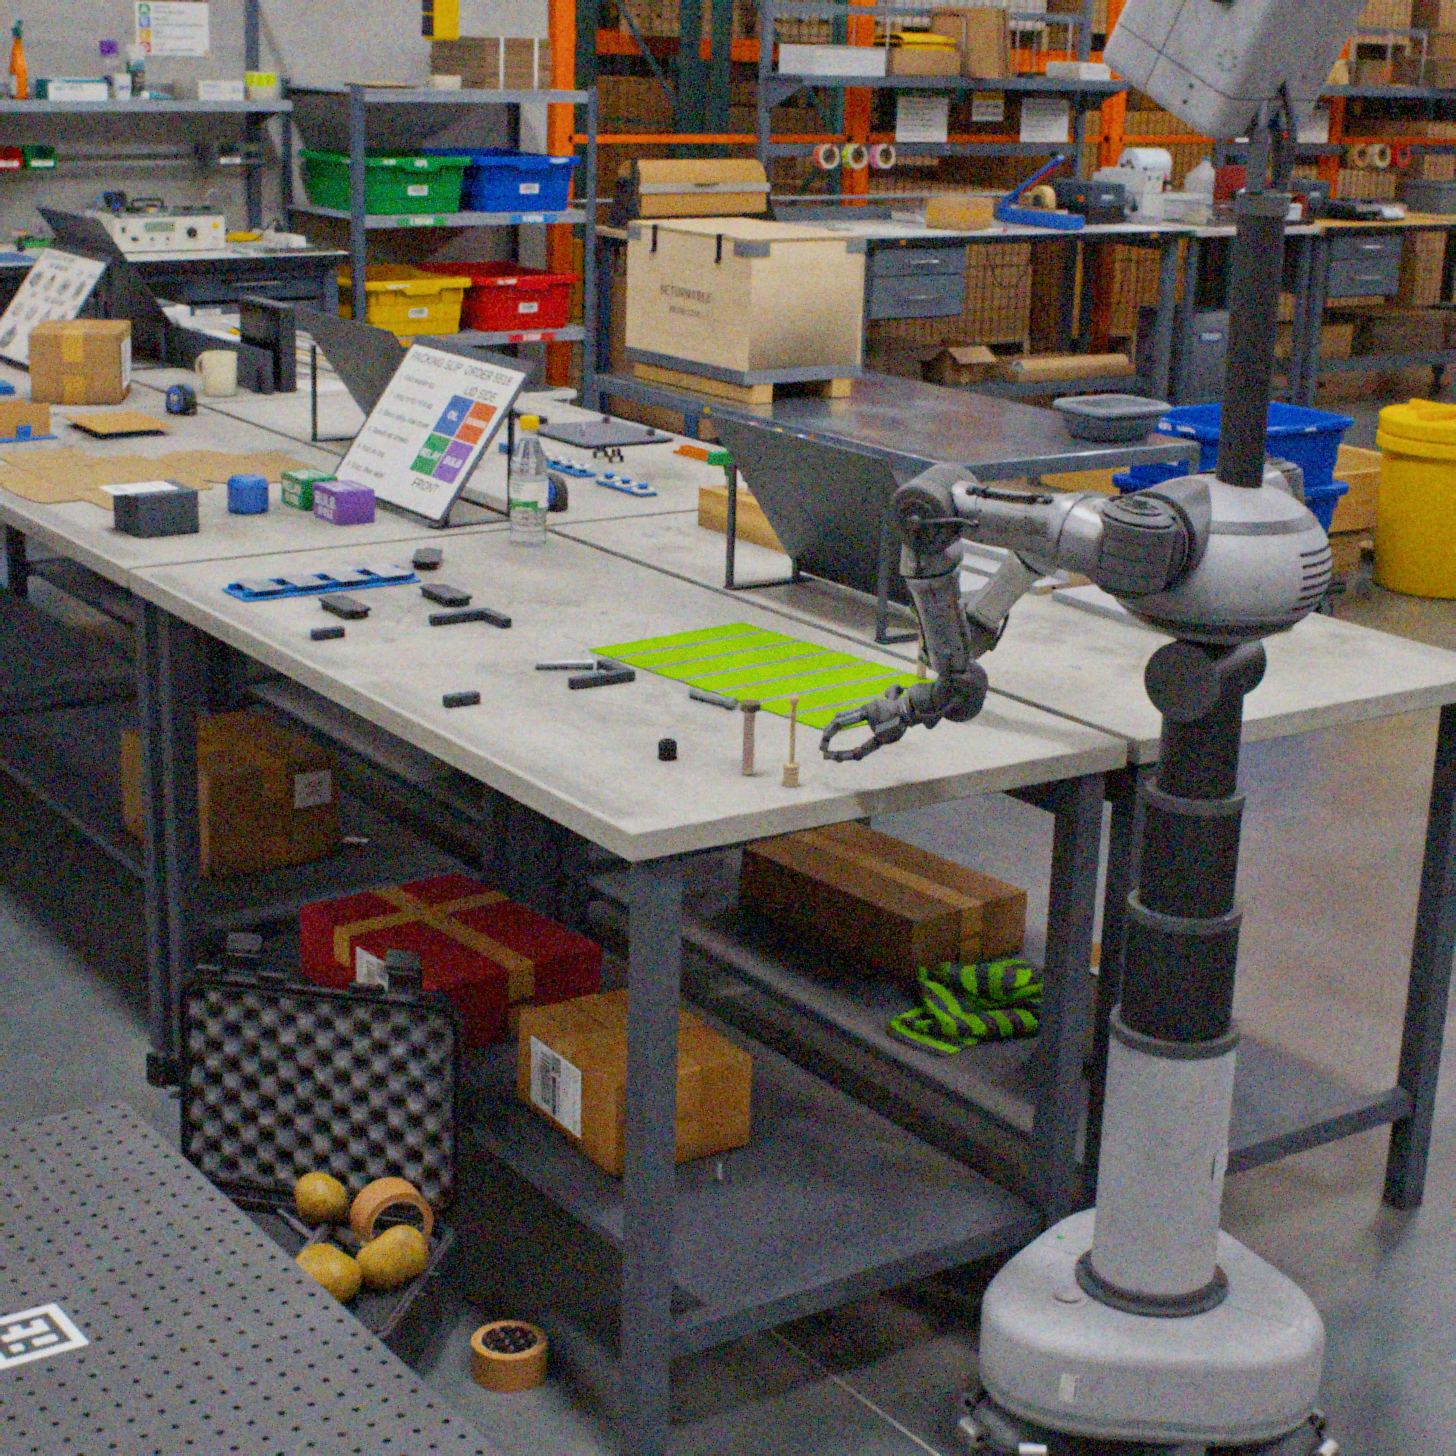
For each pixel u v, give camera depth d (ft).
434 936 12.782
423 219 29.113
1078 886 10.438
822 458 11.883
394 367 15.764
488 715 10.386
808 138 34.532
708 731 10.256
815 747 10.080
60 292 19.714
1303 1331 9.539
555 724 10.286
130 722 17.756
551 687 10.845
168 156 29.299
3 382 18.317
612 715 10.444
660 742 9.839
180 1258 6.840
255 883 14.601
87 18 28.331
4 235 28.418
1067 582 12.974
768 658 11.410
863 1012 12.995
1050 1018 10.654
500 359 14.384
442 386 14.704
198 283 27.508
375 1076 10.960
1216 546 8.664
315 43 29.994
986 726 10.459
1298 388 37.569
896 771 9.793
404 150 30.578
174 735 12.987
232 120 29.640
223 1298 6.637
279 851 14.836
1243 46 8.274
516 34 31.506
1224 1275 9.891
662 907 9.193
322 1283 10.279
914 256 32.675
